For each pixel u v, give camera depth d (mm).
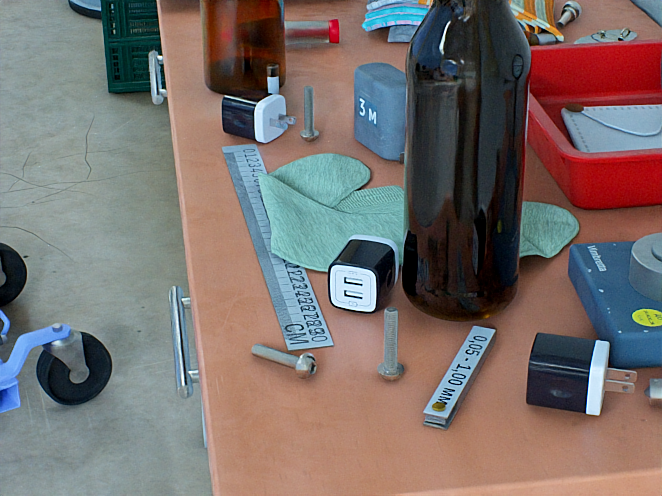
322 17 1408
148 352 2435
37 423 2241
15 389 2194
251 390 791
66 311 2567
